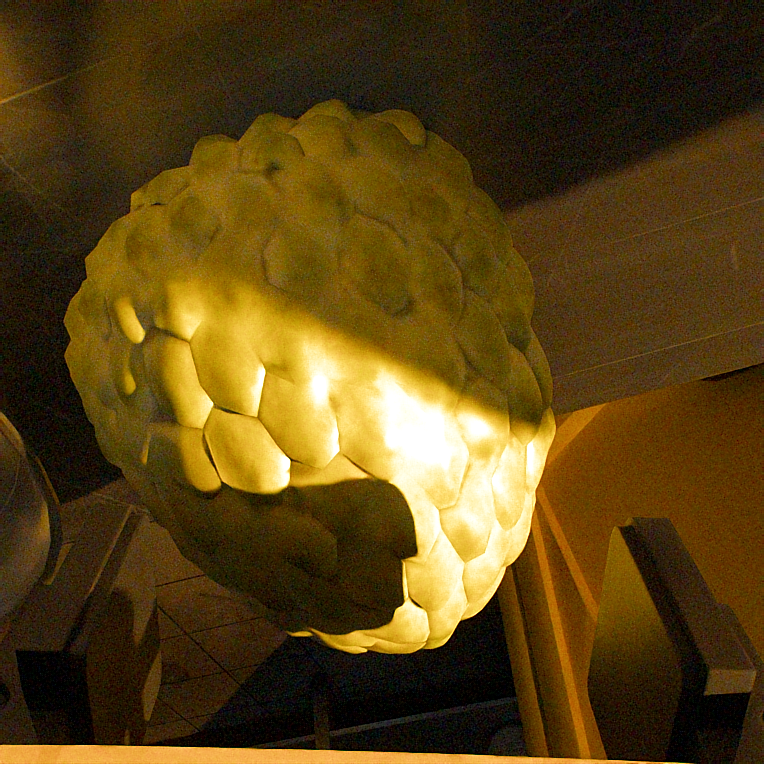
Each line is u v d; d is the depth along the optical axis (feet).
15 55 0.645
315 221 0.558
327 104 0.617
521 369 0.597
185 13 0.629
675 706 0.372
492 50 0.662
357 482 0.563
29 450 0.689
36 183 0.726
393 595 0.592
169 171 0.606
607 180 0.755
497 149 0.726
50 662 0.364
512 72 0.676
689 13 0.649
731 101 0.705
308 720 8.385
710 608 0.392
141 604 0.464
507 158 0.733
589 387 0.954
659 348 0.915
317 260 0.546
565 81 0.684
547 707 4.397
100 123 0.689
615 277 0.838
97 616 0.390
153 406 0.594
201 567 0.649
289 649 7.260
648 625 0.409
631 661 0.433
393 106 0.692
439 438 0.563
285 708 8.146
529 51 0.664
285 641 7.151
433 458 0.564
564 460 4.835
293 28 0.641
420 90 0.683
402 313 0.562
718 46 0.670
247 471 0.566
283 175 0.569
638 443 4.426
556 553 4.647
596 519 4.552
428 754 0.254
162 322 0.574
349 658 7.445
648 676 0.407
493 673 7.826
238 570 0.617
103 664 0.397
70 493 1.045
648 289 0.852
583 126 0.715
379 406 0.551
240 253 0.556
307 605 0.611
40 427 0.954
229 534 0.594
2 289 0.808
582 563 4.569
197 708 8.038
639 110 0.707
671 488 4.200
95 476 1.024
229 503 0.587
